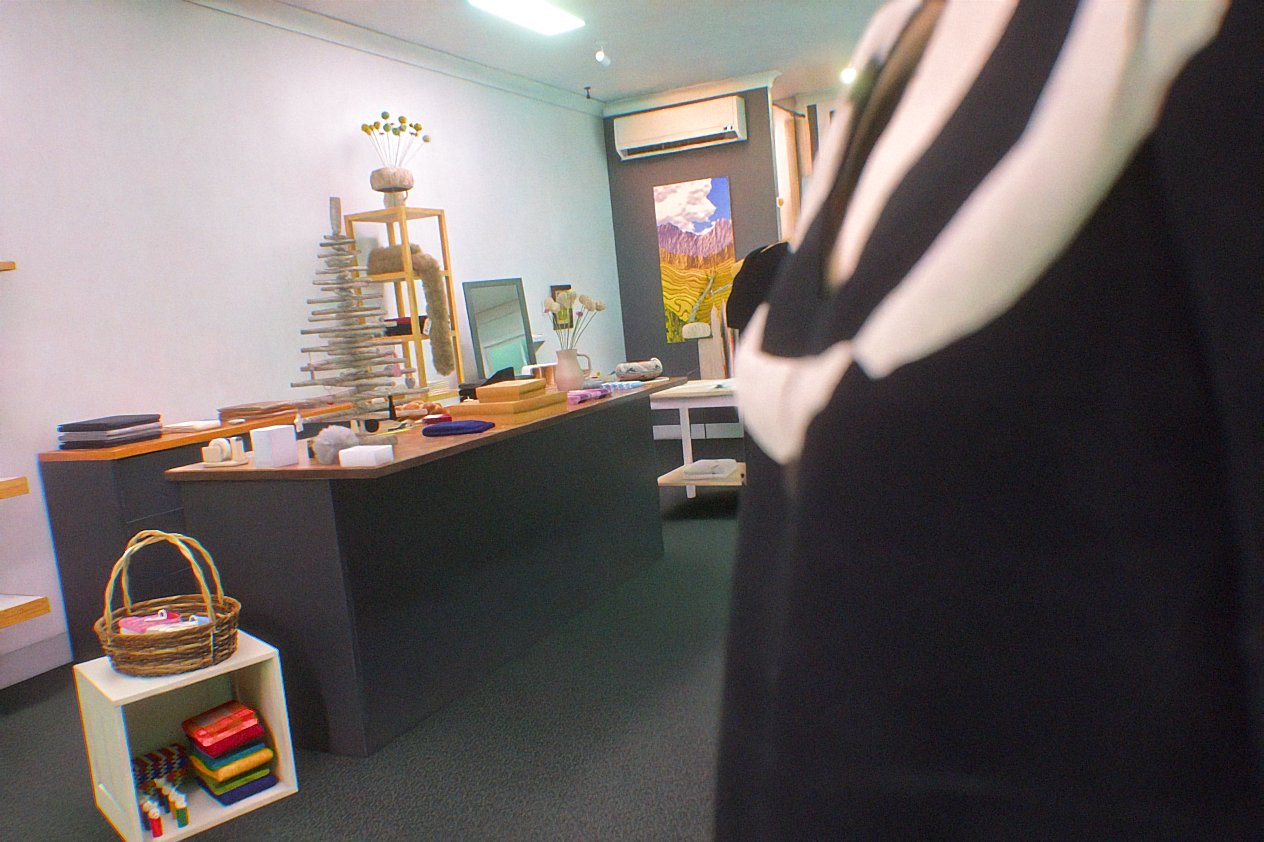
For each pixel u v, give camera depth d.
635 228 8.859
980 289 0.356
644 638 3.781
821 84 8.818
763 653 0.568
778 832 0.396
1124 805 0.343
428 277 5.556
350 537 2.932
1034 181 0.336
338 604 2.921
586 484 4.255
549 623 3.942
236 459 3.063
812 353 0.430
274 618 3.045
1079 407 0.353
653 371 4.663
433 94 6.602
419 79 6.472
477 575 3.508
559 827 2.470
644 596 4.316
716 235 8.508
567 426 4.122
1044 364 0.355
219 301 4.961
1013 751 0.362
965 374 0.364
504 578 3.662
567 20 6.080
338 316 3.120
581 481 4.215
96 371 4.353
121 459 3.941
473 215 6.973
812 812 0.384
